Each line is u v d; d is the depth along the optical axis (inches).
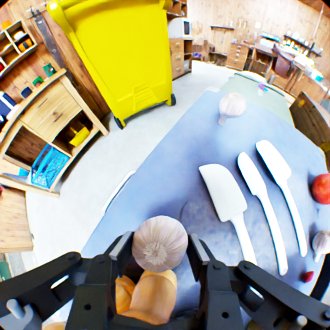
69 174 38.12
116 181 33.19
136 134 41.67
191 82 61.62
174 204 5.33
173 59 47.50
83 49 11.73
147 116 46.41
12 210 20.79
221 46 70.74
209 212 4.87
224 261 3.55
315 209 2.83
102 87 23.80
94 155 40.30
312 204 3.11
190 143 6.92
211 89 10.31
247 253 3.23
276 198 4.33
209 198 5.20
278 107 13.85
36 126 16.52
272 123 7.01
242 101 4.51
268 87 18.68
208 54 89.55
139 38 15.96
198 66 87.12
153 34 16.03
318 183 2.77
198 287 3.07
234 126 7.21
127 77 25.83
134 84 29.30
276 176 4.31
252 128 6.94
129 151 38.07
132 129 43.56
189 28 34.41
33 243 22.19
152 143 38.22
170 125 41.40
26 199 36.35
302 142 5.51
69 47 15.15
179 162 6.38
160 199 5.54
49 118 19.17
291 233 3.02
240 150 6.19
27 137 21.02
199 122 7.75
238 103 4.62
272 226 3.45
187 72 72.02
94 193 32.19
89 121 44.08
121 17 8.55
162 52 22.56
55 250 22.07
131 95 31.96
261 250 3.27
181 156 6.55
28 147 22.87
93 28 8.25
